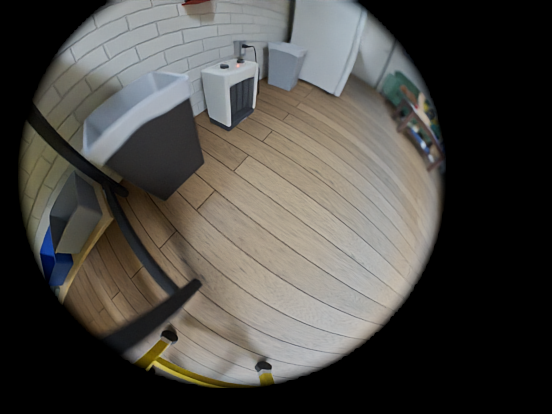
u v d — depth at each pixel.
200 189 0.564
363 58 1.211
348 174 0.570
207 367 0.156
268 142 0.673
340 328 0.202
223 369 0.152
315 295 0.329
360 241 0.403
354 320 0.200
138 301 0.320
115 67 0.275
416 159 0.610
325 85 0.915
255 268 0.411
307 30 0.594
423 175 0.502
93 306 0.229
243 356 0.203
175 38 0.364
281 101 0.862
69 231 0.193
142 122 0.255
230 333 0.277
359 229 0.431
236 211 0.516
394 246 0.333
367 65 1.256
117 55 0.247
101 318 0.202
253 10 0.439
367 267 0.333
